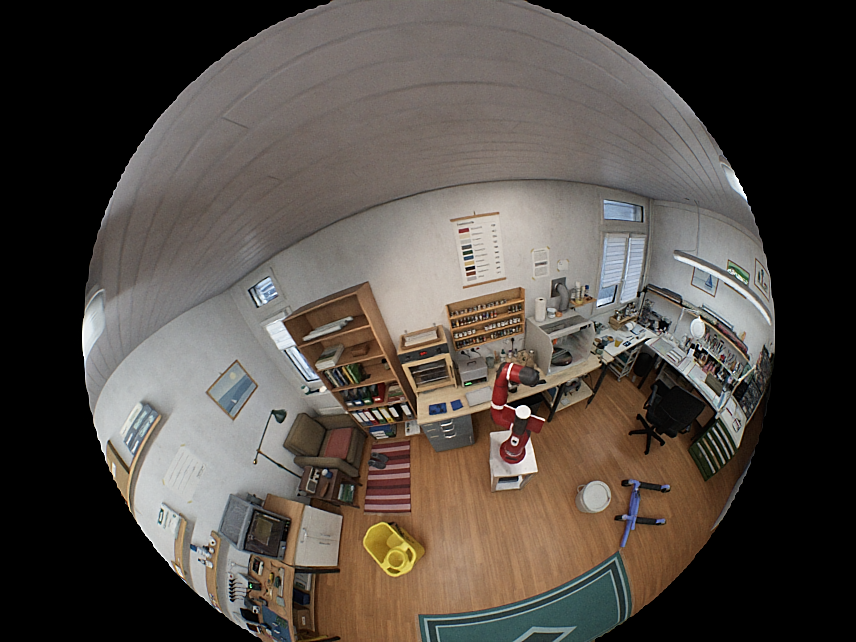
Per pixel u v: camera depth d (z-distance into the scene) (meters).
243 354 1.398
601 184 0.918
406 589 0.668
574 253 1.411
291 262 1.282
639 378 1.682
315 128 0.204
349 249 1.304
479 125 0.340
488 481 1.524
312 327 1.607
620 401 1.606
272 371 1.771
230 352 1.233
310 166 0.348
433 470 1.787
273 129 0.140
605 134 0.222
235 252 0.616
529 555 0.753
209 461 0.639
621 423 1.383
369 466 1.957
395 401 1.798
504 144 0.474
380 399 1.815
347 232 1.231
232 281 1.088
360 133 0.289
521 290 1.569
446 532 1.161
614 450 1.195
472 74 0.127
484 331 1.749
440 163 0.635
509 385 1.398
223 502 0.547
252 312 1.462
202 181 0.117
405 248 1.347
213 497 0.485
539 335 1.533
